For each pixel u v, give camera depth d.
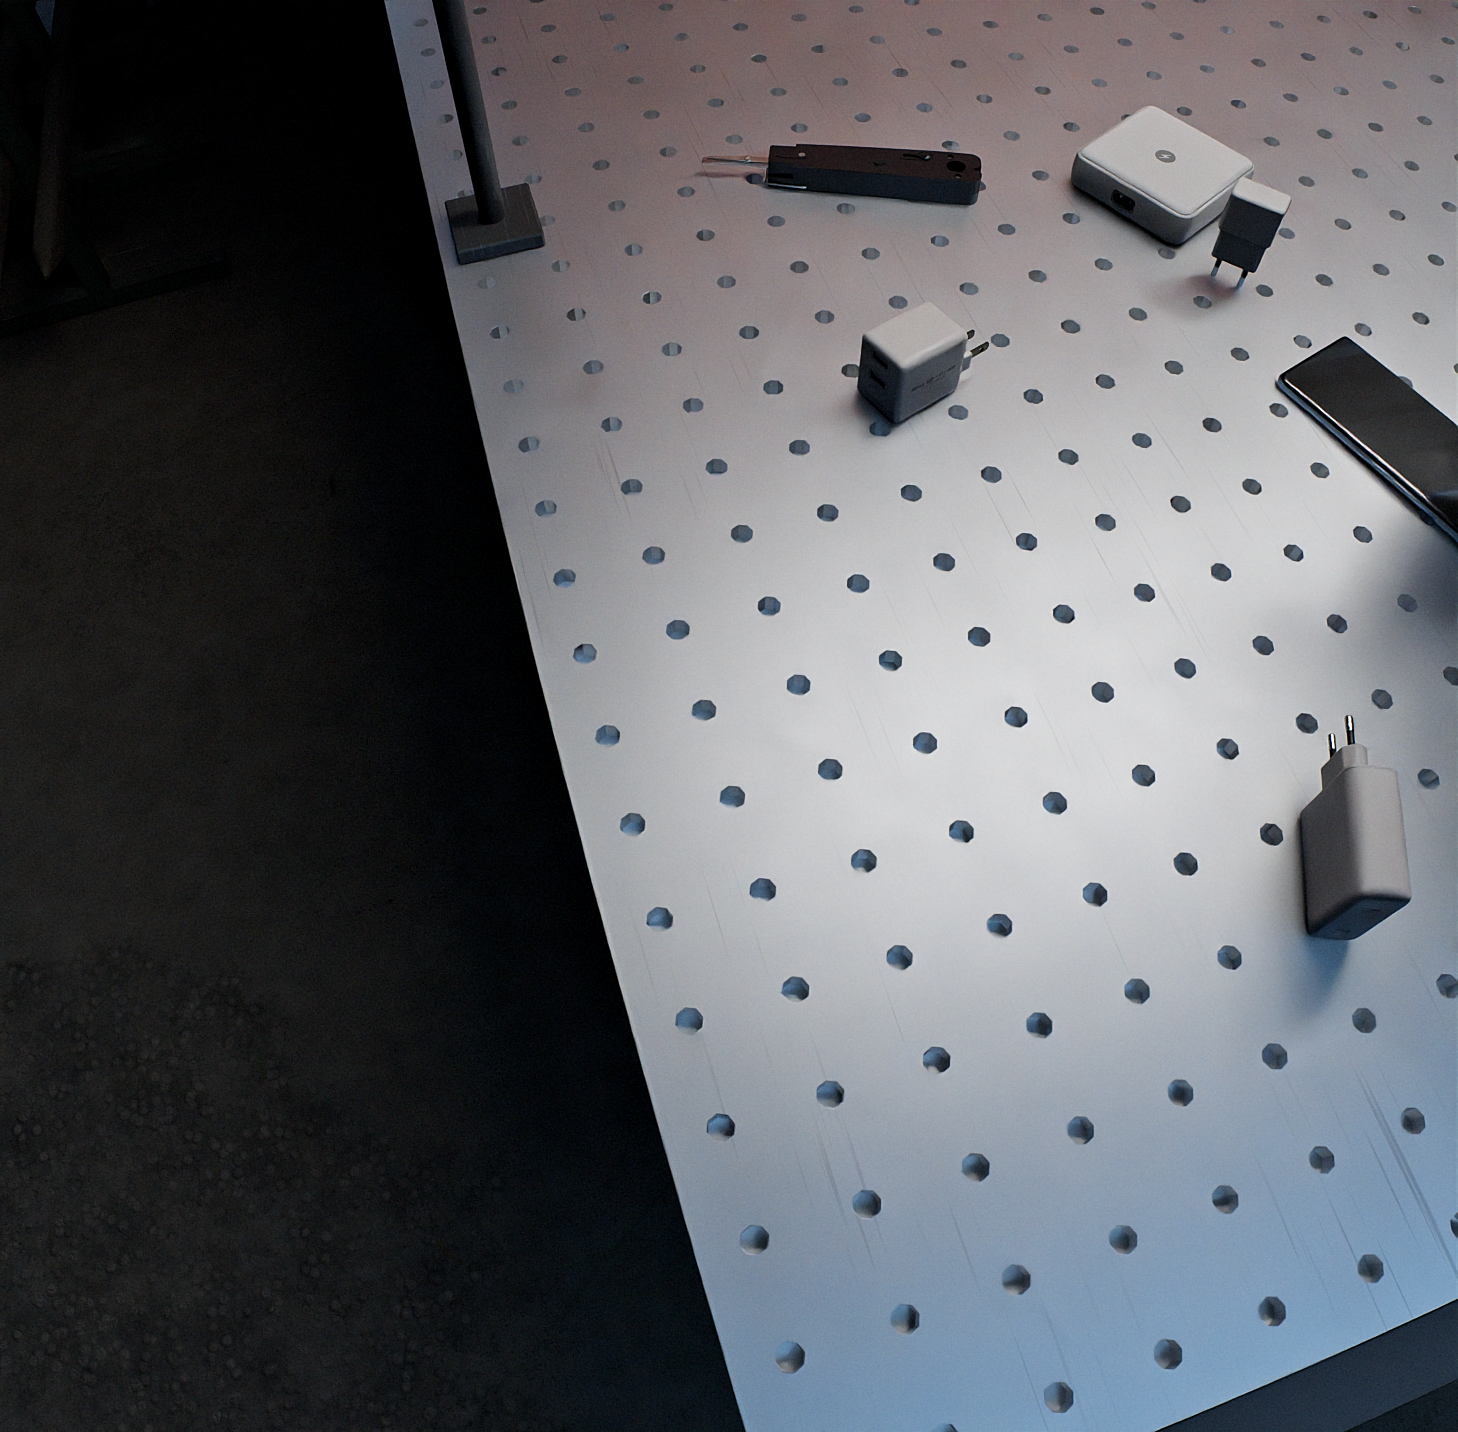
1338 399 0.685
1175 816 0.563
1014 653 0.608
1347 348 0.707
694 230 0.768
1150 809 0.565
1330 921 0.509
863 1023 0.518
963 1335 0.454
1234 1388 0.440
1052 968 0.528
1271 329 0.725
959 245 0.760
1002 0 0.914
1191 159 0.763
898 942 0.535
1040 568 0.634
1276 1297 0.458
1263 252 0.708
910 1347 0.452
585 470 0.668
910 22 0.895
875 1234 0.474
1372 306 0.738
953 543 0.642
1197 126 0.831
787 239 0.763
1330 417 0.678
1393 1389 0.440
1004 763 0.578
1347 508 0.655
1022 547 0.655
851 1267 0.468
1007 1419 0.438
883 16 0.900
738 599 0.625
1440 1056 0.504
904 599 0.624
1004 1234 0.473
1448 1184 0.476
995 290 0.739
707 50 0.875
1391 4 0.928
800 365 0.706
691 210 0.778
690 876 0.552
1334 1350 0.446
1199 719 0.589
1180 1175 0.483
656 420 0.685
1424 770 0.576
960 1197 0.481
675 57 0.871
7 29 1.884
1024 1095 0.501
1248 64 0.875
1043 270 0.749
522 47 0.882
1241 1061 0.506
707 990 0.525
